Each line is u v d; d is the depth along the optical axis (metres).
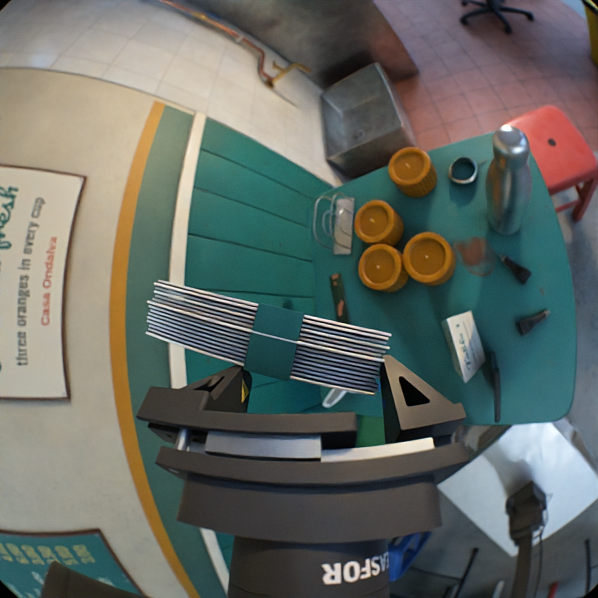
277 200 0.878
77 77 0.303
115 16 0.296
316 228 0.659
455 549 0.706
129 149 0.480
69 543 0.182
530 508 0.249
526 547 0.149
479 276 0.380
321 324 0.127
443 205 0.428
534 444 0.355
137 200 0.507
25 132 0.236
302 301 0.930
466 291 0.397
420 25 0.952
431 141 1.058
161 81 0.519
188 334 0.131
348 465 0.059
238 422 0.075
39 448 0.250
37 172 0.288
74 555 0.169
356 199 0.574
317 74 1.172
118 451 0.400
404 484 0.053
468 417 0.367
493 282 0.361
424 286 0.456
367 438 0.784
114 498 0.348
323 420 0.073
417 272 0.412
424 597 0.652
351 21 0.744
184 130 0.604
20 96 0.178
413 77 1.081
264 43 0.906
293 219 0.937
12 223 0.255
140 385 0.480
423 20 0.922
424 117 1.070
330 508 0.051
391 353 0.496
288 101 1.010
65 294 0.370
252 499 0.055
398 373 0.112
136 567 0.287
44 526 0.159
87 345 0.399
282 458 0.066
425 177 0.400
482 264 0.376
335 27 0.797
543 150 0.405
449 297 0.419
